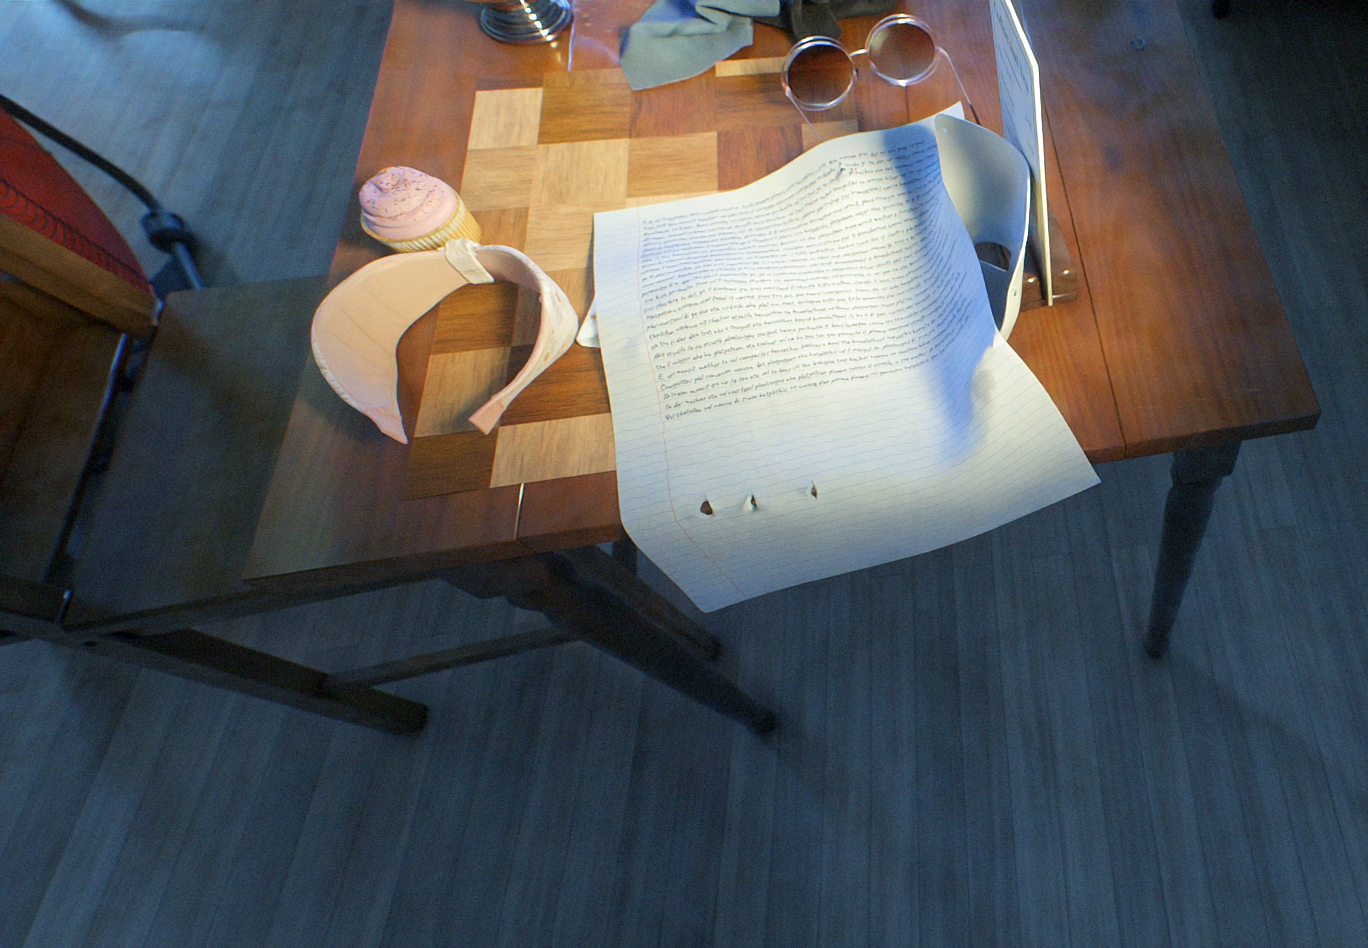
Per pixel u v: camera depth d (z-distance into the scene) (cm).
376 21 192.3
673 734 123.2
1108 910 113.5
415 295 63.6
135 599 83.9
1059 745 123.0
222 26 189.6
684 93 76.9
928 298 65.6
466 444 60.0
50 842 117.1
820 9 80.6
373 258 67.4
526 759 121.6
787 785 120.1
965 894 114.1
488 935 112.0
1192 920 113.2
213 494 89.0
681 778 120.5
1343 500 142.7
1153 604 110.5
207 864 115.8
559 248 68.3
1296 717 125.6
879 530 61.6
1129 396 63.0
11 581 80.8
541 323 59.3
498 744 122.6
